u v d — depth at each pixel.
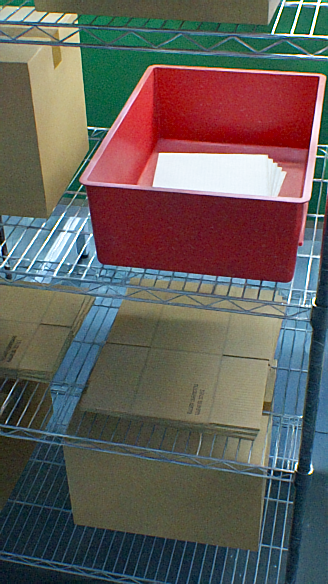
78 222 3.209
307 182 1.276
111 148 1.433
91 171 1.328
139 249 1.360
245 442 1.790
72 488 1.901
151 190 1.270
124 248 1.365
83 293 1.384
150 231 1.331
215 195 1.251
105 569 2.164
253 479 1.758
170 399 1.659
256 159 1.661
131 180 1.583
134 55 1.942
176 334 1.829
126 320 1.876
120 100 2.020
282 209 1.250
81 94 1.670
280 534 2.240
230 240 1.308
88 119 2.072
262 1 1.058
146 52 1.930
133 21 1.893
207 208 1.278
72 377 2.788
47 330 1.853
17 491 2.388
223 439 1.799
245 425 1.593
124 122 1.506
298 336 2.937
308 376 1.385
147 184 1.626
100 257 1.390
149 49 1.098
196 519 1.879
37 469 2.455
